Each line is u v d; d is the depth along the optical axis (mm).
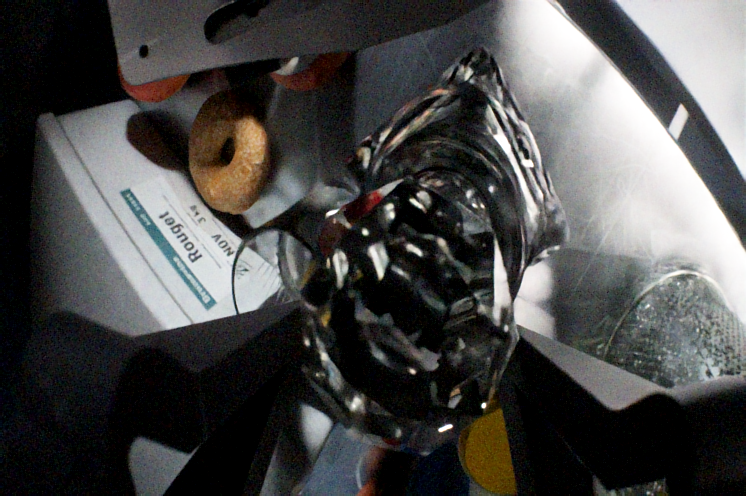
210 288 301
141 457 326
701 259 236
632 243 258
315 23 96
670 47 240
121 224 280
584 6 898
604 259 269
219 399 61
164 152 367
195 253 314
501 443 215
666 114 876
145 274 267
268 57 95
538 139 268
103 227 264
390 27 101
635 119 237
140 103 386
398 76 292
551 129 262
